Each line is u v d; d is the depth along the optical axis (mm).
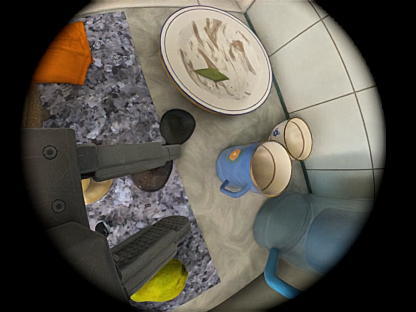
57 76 191
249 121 330
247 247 292
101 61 230
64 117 202
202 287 247
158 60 268
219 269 264
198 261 251
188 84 252
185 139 236
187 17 270
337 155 302
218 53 305
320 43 261
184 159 265
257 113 342
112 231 209
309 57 289
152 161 97
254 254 296
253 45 328
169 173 223
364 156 255
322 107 302
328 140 311
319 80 289
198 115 285
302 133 329
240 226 291
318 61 278
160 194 242
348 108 259
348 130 270
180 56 258
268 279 189
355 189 283
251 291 290
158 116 257
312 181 372
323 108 301
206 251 258
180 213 250
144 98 250
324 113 302
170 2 290
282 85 365
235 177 232
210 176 280
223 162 261
